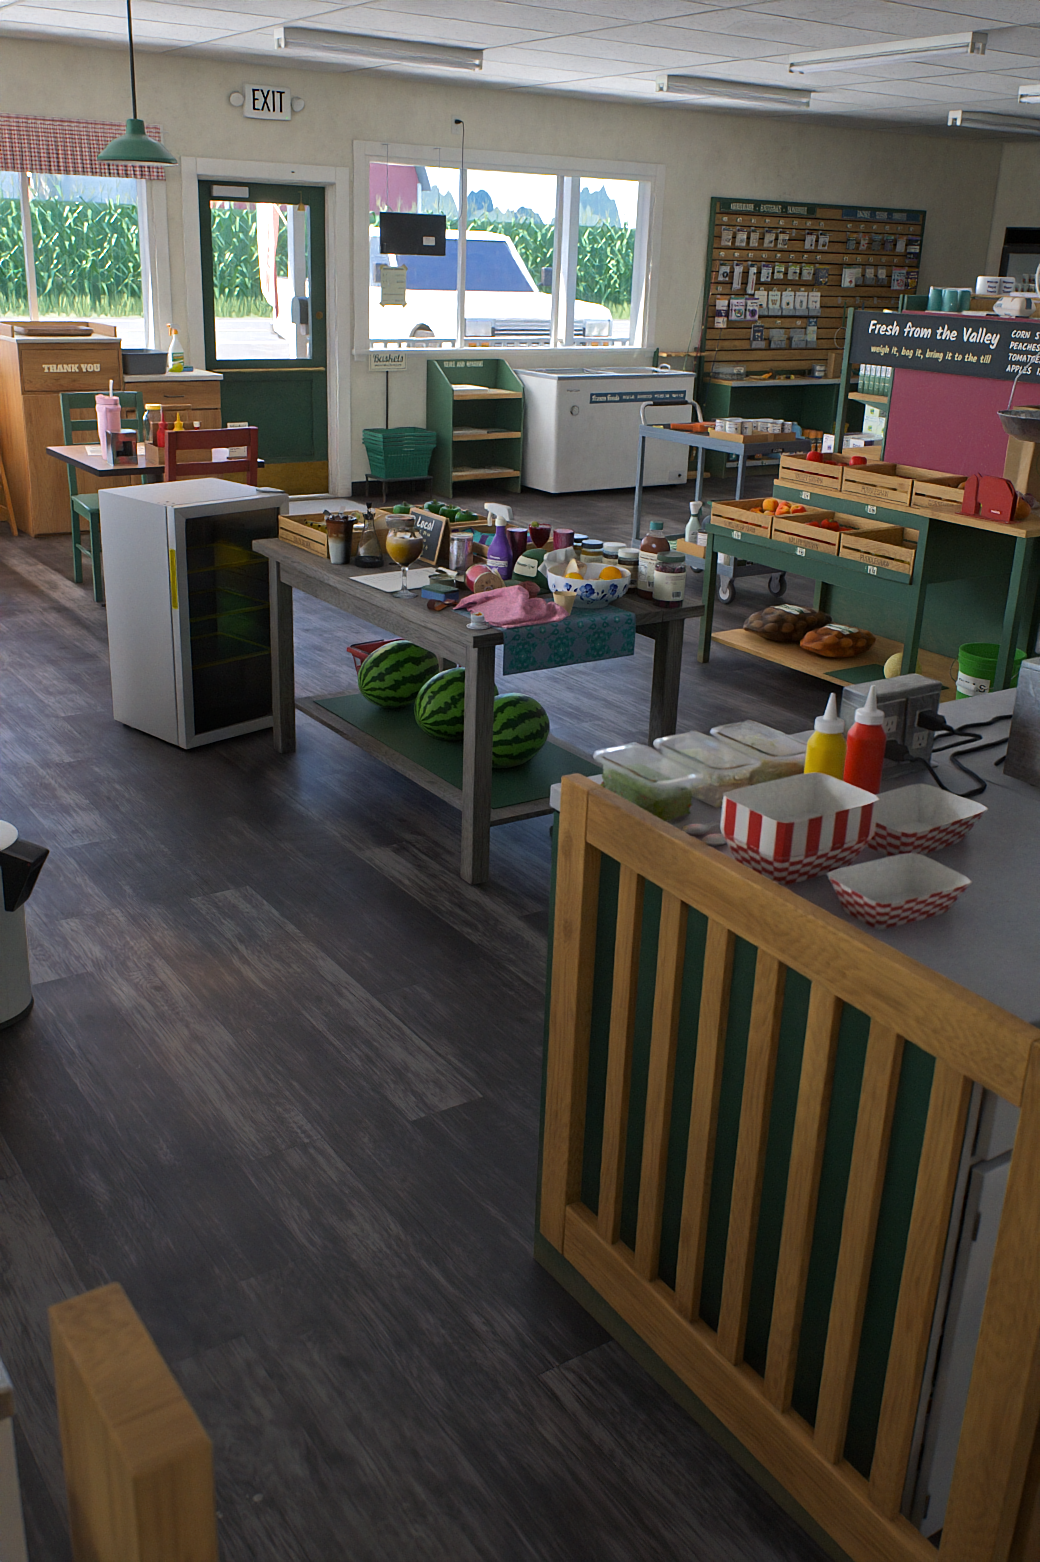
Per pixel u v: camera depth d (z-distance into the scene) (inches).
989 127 404.23
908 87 348.21
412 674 189.07
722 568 285.25
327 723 187.00
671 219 428.74
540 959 141.55
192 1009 130.11
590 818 80.56
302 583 181.96
